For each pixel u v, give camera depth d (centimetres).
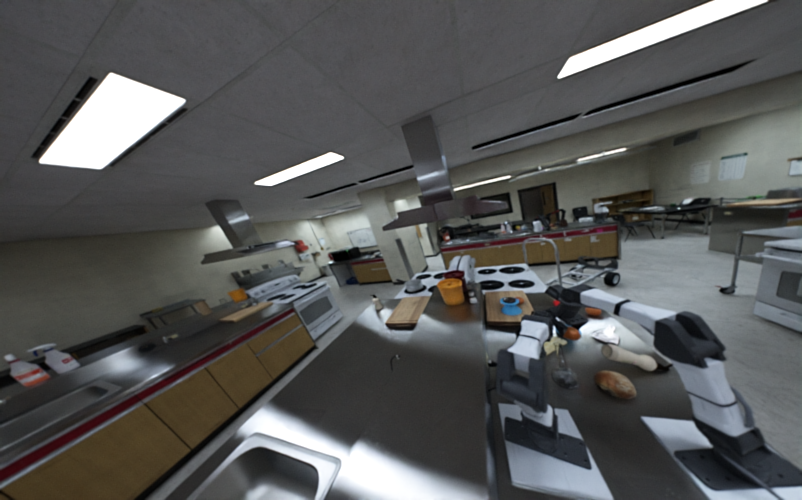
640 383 66.7
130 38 59.9
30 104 74.4
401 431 55.9
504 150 284.6
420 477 45.2
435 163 151.8
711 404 42.4
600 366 75.7
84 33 56.5
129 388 123.9
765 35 125.8
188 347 166.9
